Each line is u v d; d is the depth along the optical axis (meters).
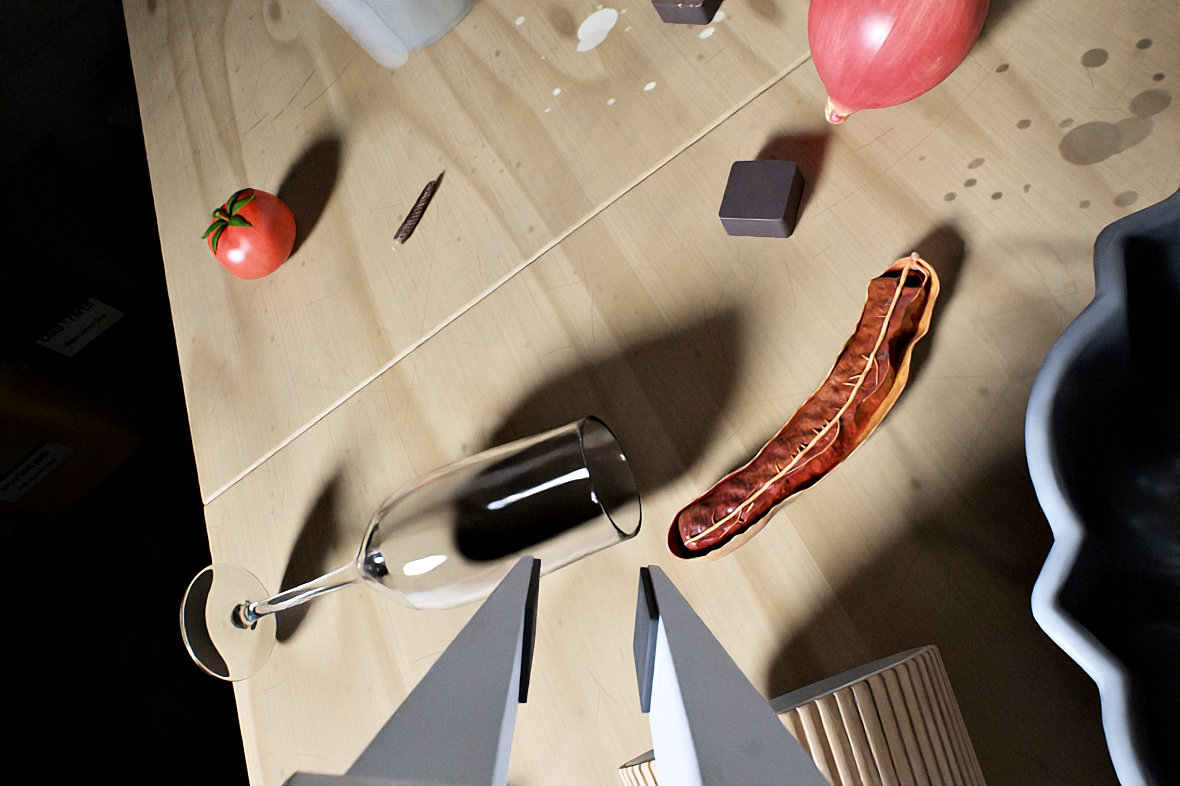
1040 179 0.323
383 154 0.520
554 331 0.406
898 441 0.311
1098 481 0.256
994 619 0.276
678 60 0.434
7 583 2.023
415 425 0.425
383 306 0.469
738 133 0.398
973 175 0.336
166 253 0.596
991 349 0.308
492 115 0.486
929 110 0.356
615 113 0.441
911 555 0.295
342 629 0.399
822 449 0.309
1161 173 0.303
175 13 0.737
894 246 0.340
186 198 0.611
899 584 0.293
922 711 0.209
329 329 0.483
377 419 0.439
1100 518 0.252
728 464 0.339
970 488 0.294
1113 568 0.239
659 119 0.425
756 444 0.337
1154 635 0.247
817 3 0.331
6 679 1.889
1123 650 0.236
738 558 0.323
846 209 0.357
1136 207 0.302
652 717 0.171
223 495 0.473
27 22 1.574
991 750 0.263
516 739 0.338
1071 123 0.325
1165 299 0.239
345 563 0.413
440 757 0.113
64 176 1.583
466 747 0.116
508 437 0.395
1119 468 0.259
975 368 0.308
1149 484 0.261
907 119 0.359
